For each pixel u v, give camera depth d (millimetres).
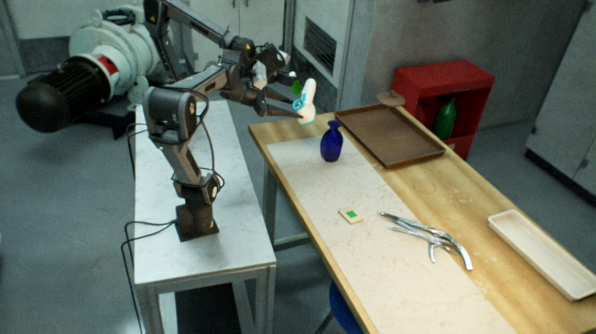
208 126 1542
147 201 1218
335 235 1143
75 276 1898
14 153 2556
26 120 2219
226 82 1064
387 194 1288
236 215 1195
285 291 1901
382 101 1524
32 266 1926
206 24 1290
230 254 1085
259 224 1173
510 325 960
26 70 3304
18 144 2628
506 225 1211
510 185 2599
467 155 2824
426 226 1164
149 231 1129
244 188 1287
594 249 2218
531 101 3095
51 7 3162
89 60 2420
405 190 1309
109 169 2492
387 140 1518
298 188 1285
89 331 1698
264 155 1426
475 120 2614
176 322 1583
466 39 2556
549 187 2606
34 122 2210
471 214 1242
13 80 3251
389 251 1109
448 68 2484
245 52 1284
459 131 2755
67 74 2308
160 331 1120
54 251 1999
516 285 1049
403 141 1519
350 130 1517
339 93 2723
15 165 2470
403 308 976
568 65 2441
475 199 1296
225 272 1055
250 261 1071
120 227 2142
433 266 1079
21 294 1811
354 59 2499
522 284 1052
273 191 1677
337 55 2797
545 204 2478
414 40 2423
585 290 1047
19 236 2058
